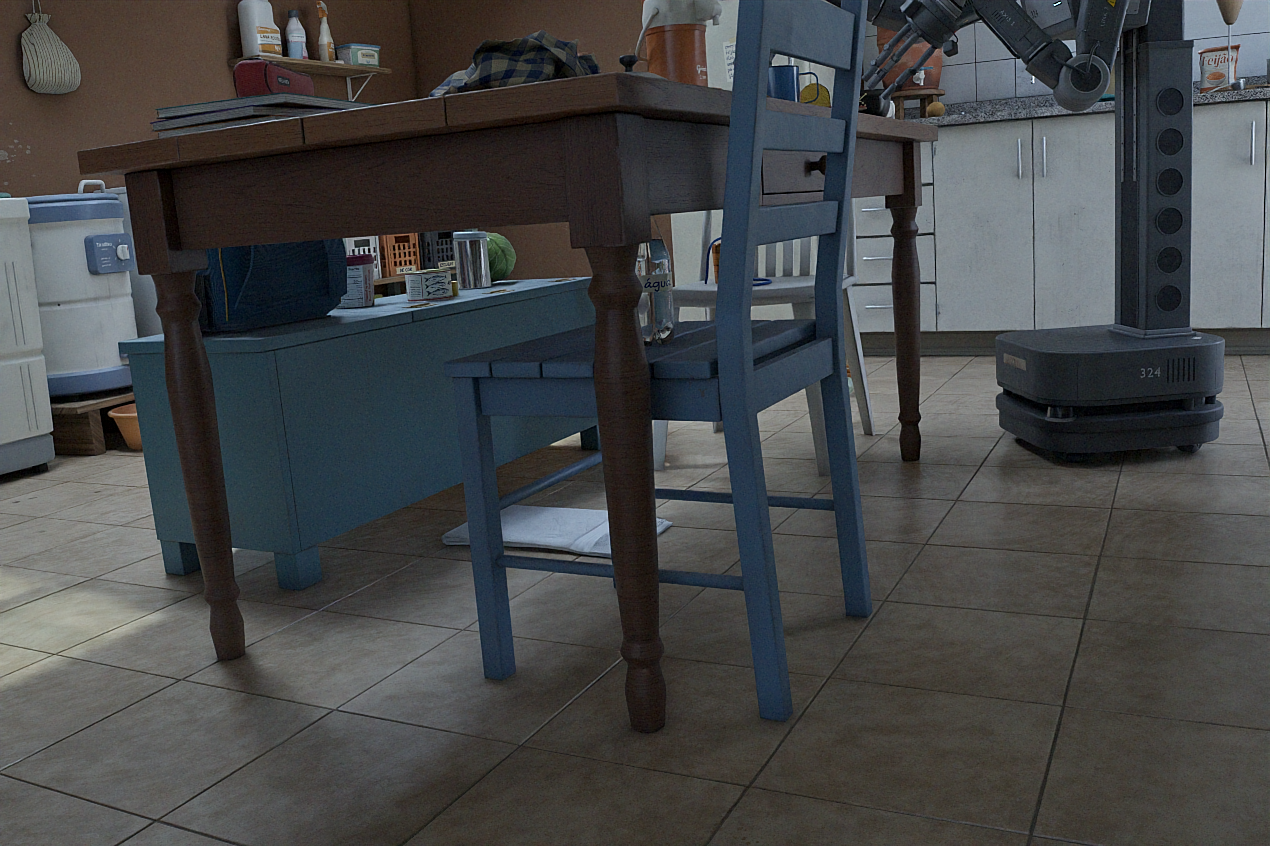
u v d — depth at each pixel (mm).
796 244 4206
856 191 2108
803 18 1311
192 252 1563
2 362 3054
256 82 1450
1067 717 1301
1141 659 1441
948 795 1155
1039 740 1253
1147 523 2002
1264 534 1890
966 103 4393
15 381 3090
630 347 1249
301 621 1819
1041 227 3859
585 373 1358
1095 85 2158
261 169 1449
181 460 1608
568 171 1219
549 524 2210
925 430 2915
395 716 1441
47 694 1583
